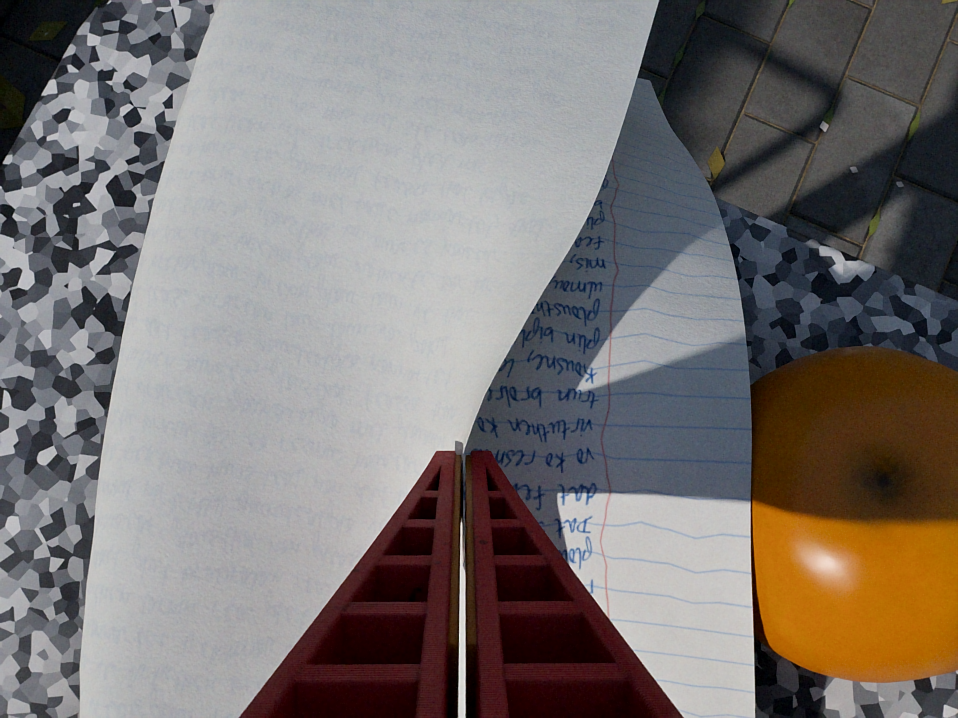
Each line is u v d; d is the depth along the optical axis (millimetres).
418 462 171
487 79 186
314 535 172
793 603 151
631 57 186
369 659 91
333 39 192
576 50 189
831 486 148
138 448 170
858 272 215
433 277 175
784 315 214
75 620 203
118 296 215
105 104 222
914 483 144
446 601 92
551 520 169
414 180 179
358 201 180
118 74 224
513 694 77
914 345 213
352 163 181
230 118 185
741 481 157
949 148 1003
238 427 172
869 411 150
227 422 171
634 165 217
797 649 158
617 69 184
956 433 145
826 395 156
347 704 77
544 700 77
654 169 219
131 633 162
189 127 188
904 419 148
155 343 174
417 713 71
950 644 144
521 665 79
